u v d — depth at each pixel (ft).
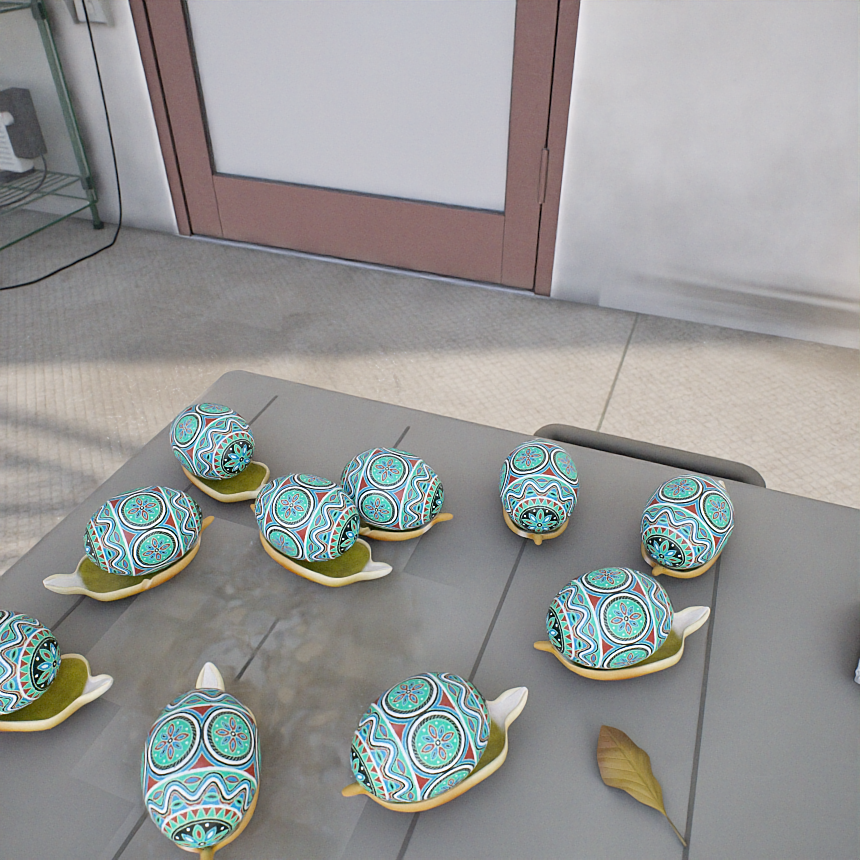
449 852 0.933
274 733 1.061
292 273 5.405
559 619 1.066
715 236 4.469
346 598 1.254
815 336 4.591
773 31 3.793
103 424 3.975
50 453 3.783
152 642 1.182
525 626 1.207
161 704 1.095
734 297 4.632
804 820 0.962
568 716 1.080
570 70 4.241
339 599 1.248
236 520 1.403
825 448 3.785
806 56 3.802
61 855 0.933
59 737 1.058
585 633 1.042
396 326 4.788
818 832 0.950
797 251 4.349
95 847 0.940
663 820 0.963
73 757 1.035
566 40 4.161
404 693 0.930
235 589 1.271
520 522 1.283
